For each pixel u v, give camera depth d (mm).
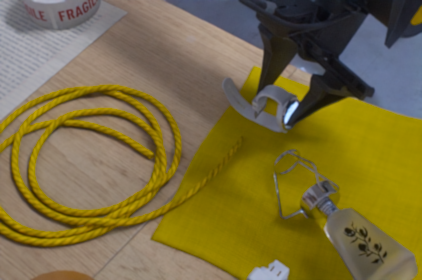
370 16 894
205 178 636
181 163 661
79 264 586
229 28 887
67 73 759
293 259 581
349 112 699
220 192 634
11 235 601
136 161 665
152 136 672
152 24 815
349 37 603
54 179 653
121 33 805
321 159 657
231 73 749
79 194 639
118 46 789
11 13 839
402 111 771
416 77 809
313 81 594
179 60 768
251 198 628
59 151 678
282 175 645
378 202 619
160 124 699
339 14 573
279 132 684
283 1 551
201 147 673
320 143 672
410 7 462
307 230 601
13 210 629
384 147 665
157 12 831
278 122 648
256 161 658
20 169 663
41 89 742
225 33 798
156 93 731
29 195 631
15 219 622
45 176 656
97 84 745
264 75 666
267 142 675
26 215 624
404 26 467
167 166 659
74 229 603
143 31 806
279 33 547
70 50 785
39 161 670
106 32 808
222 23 895
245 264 578
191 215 616
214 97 724
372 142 670
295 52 678
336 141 673
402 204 616
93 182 649
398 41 857
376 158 656
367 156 658
